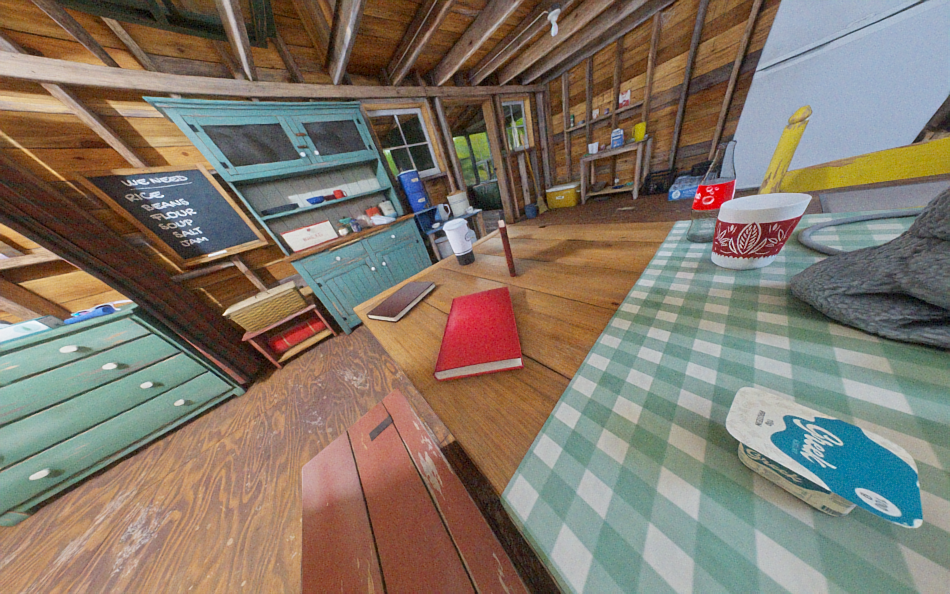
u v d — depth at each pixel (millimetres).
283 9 1924
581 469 225
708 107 2961
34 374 1259
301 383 1656
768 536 174
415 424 633
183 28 1476
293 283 1934
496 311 458
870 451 165
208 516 1036
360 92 2178
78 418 1343
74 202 1520
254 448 1270
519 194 4336
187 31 1497
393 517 470
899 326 260
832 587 158
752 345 291
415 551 420
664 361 299
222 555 899
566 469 228
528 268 661
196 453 1368
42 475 1313
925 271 243
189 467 1296
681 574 168
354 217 2352
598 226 809
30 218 1191
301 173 1931
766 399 199
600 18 2721
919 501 148
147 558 982
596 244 680
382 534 454
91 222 1449
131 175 1526
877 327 266
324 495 545
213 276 1902
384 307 648
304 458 1125
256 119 1607
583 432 252
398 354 468
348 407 1326
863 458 163
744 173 2419
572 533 193
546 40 2687
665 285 430
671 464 213
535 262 685
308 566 451
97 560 1045
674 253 519
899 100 1857
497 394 323
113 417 1416
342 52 1729
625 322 375
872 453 164
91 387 1341
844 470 160
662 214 2595
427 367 410
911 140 1908
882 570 161
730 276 407
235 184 1729
